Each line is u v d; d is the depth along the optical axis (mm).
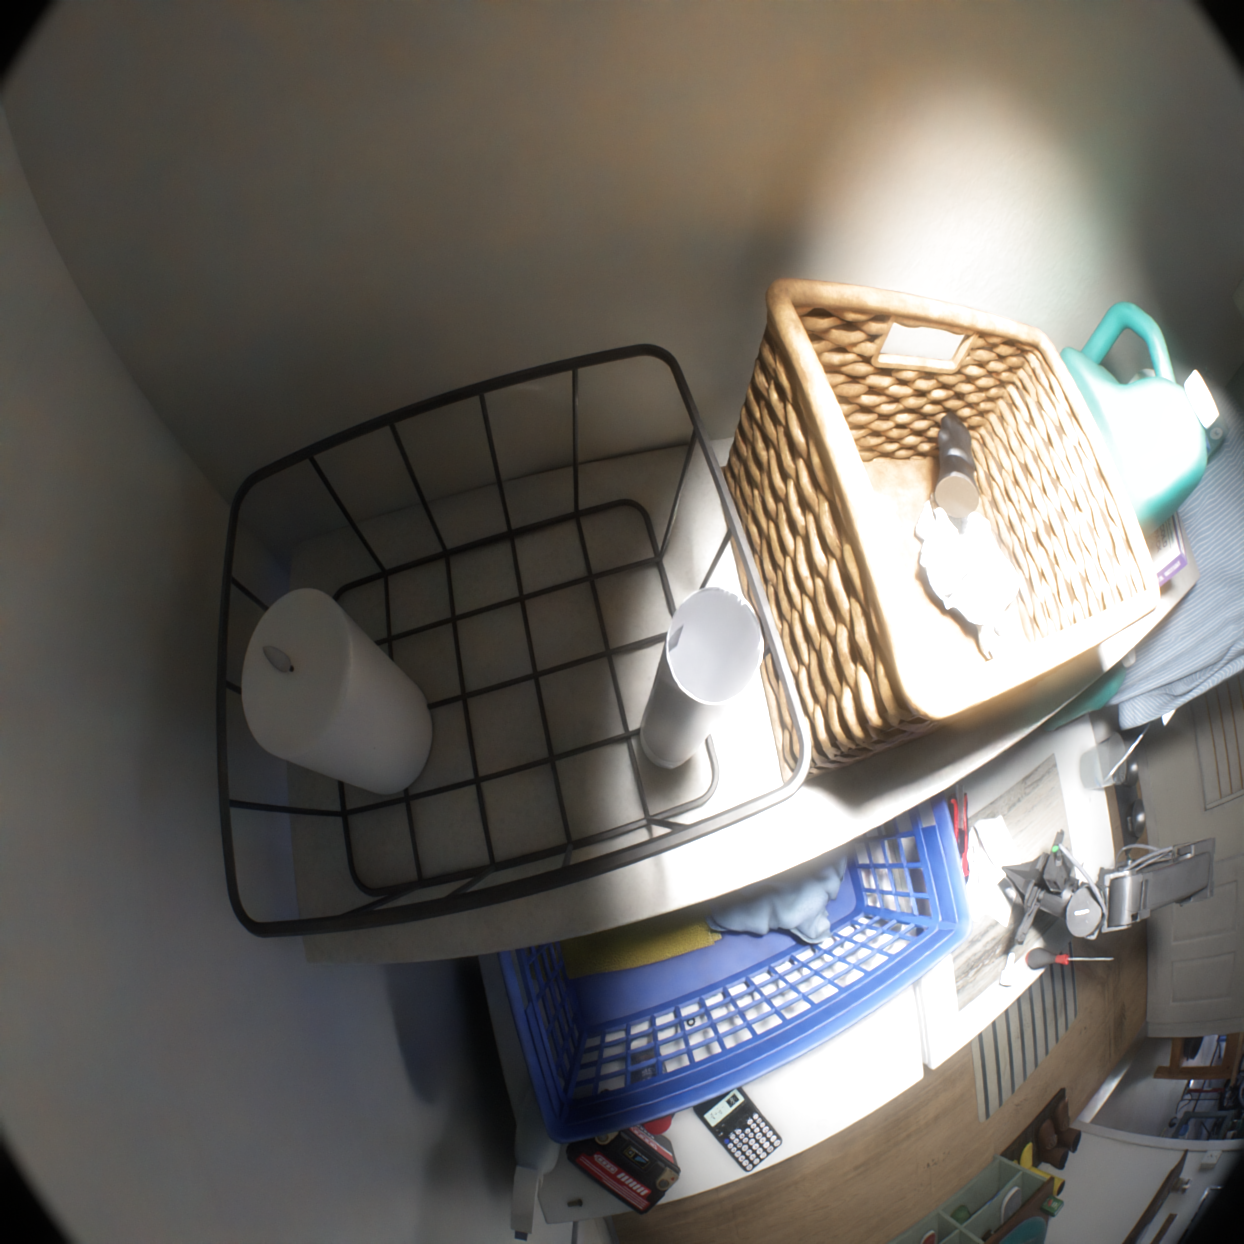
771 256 275
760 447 302
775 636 223
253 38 87
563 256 250
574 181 212
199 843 215
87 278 111
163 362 188
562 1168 513
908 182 226
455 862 300
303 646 210
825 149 210
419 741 298
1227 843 851
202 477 271
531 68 156
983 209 237
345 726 209
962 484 319
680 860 308
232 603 305
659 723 236
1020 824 704
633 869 305
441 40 132
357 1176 228
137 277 138
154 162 99
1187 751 1282
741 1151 519
